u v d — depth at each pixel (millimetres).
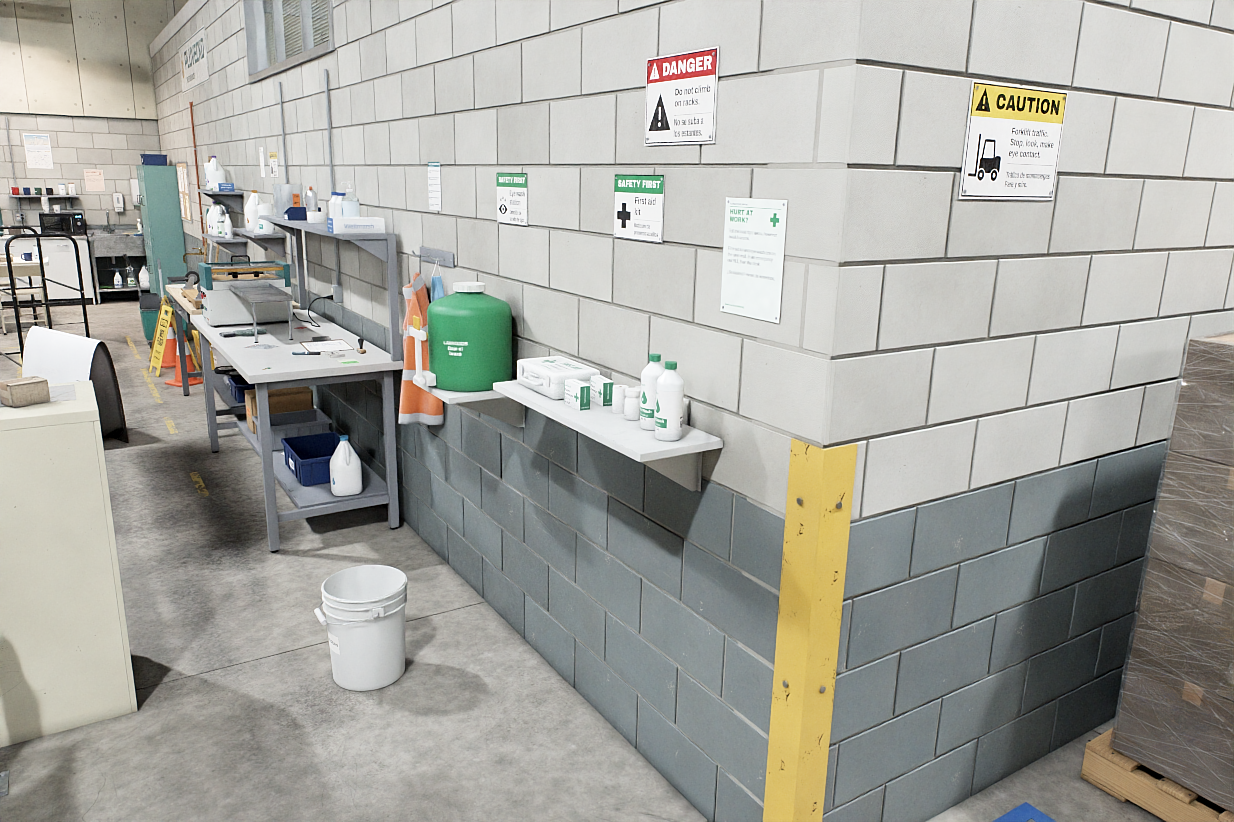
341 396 5486
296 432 5205
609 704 2968
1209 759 2471
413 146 3923
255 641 3454
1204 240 2683
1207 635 2435
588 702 3103
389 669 3162
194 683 3163
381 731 2915
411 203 4026
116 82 11792
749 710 2312
